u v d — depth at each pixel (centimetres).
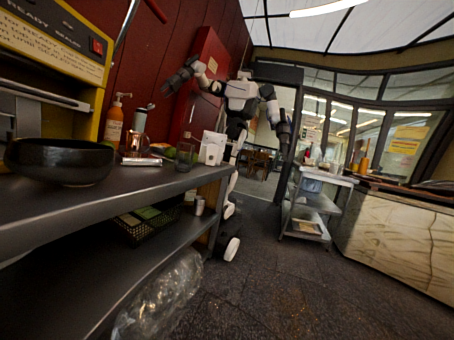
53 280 31.6
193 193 95.7
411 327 78.3
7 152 16.4
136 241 44.0
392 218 100.6
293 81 234.8
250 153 439.9
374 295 87.4
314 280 86.7
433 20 162.7
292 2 152.9
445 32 174.8
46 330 25.8
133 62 70.2
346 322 68.8
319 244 135.4
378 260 104.0
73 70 28.2
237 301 66.3
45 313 27.5
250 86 109.7
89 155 19.1
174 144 116.7
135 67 72.6
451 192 105.6
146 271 36.7
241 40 205.0
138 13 64.7
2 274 32.8
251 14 181.2
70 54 27.5
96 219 19.1
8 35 23.1
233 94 115.2
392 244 101.1
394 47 190.6
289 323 61.4
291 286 80.1
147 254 43.7
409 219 97.7
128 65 68.0
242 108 114.9
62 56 26.8
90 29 29.4
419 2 147.9
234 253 107.9
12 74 30.5
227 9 142.6
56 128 36.0
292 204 135.8
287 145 77.2
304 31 189.8
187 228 69.8
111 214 21.7
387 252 102.1
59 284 31.0
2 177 20.4
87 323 26.3
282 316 63.1
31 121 26.6
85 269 33.7
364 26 166.9
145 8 67.1
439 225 94.2
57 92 35.0
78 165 18.1
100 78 32.8
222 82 121.8
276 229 167.3
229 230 122.0
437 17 160.3
